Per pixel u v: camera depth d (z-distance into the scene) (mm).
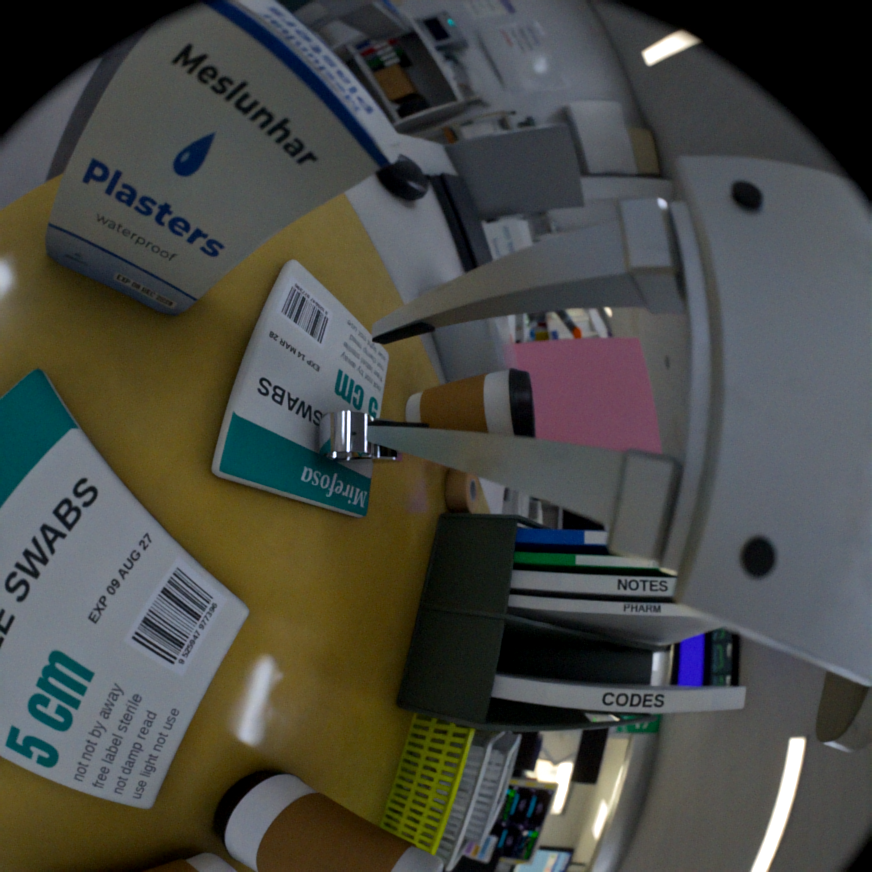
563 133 281
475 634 264
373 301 212
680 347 2277
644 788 2046
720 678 1249
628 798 1994
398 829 226
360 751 212
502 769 280
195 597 100
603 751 1600
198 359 102
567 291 58
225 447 112
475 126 1174
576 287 55
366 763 219
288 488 144
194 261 61
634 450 50
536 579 272
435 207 339
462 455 90
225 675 118
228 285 106
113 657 68
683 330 2084
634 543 52
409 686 265
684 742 1699
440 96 1086
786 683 709
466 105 1061
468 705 237
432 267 327
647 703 180
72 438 57
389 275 230
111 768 54
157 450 93
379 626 238
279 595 151
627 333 4323
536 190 477
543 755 5281
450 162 431
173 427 98
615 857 1668
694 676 1378
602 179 1297
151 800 63
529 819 1157
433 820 222
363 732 217
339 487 178
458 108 1119
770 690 834
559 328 6484
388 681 251
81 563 62
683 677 1424
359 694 213
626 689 195
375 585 232
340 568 196
